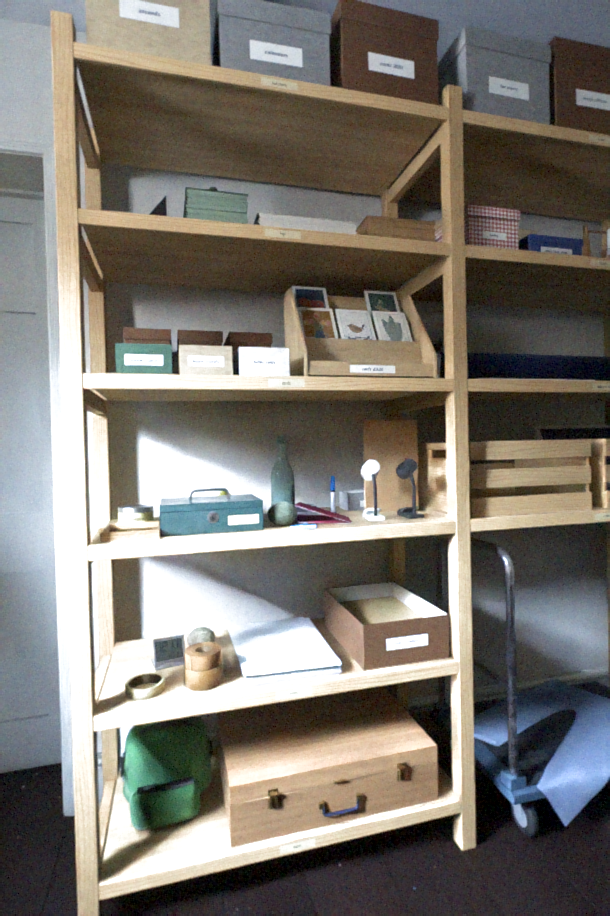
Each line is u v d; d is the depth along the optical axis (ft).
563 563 6.474
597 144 4.687
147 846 3.932
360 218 5.701
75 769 3.539
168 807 4.045
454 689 4.421
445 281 4.387
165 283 4.983
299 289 4.790
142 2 3.672
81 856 3.554
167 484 5.168
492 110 4.454
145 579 5.118
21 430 5.592
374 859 4.305
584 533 6.558
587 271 4.918
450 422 4.369
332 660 4.182
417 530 4.227
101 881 3.620
